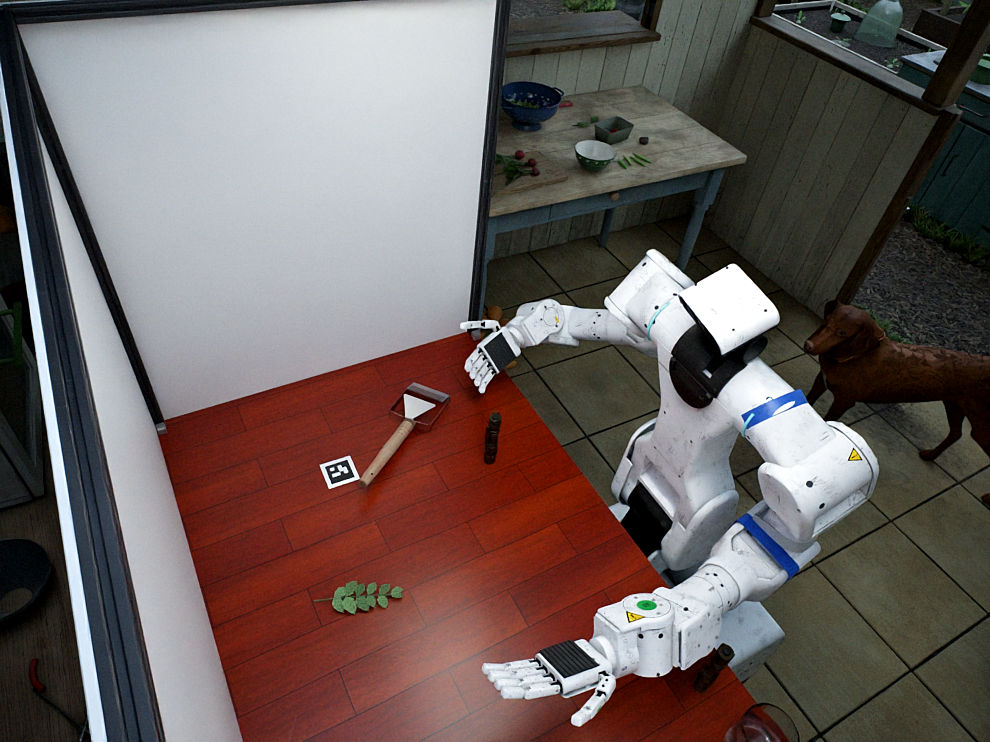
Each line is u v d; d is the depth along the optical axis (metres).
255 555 1.273
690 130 2.785
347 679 1.132
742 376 1.046
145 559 0.628
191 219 1.207
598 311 1.625
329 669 1.141
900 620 2.205
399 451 1.476
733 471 2.576
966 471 2.691
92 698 0.319
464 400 1.599
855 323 2.171
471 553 1.319
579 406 2.739
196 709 0.642
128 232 1.167
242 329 1.417
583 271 3.389
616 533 1.382
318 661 1.148
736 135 3.421
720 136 3.513
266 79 1.113
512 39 2.663
